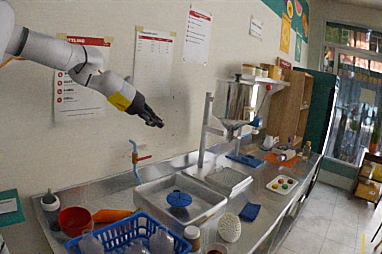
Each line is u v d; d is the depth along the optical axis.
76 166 0.763
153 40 0.877
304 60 2.770
